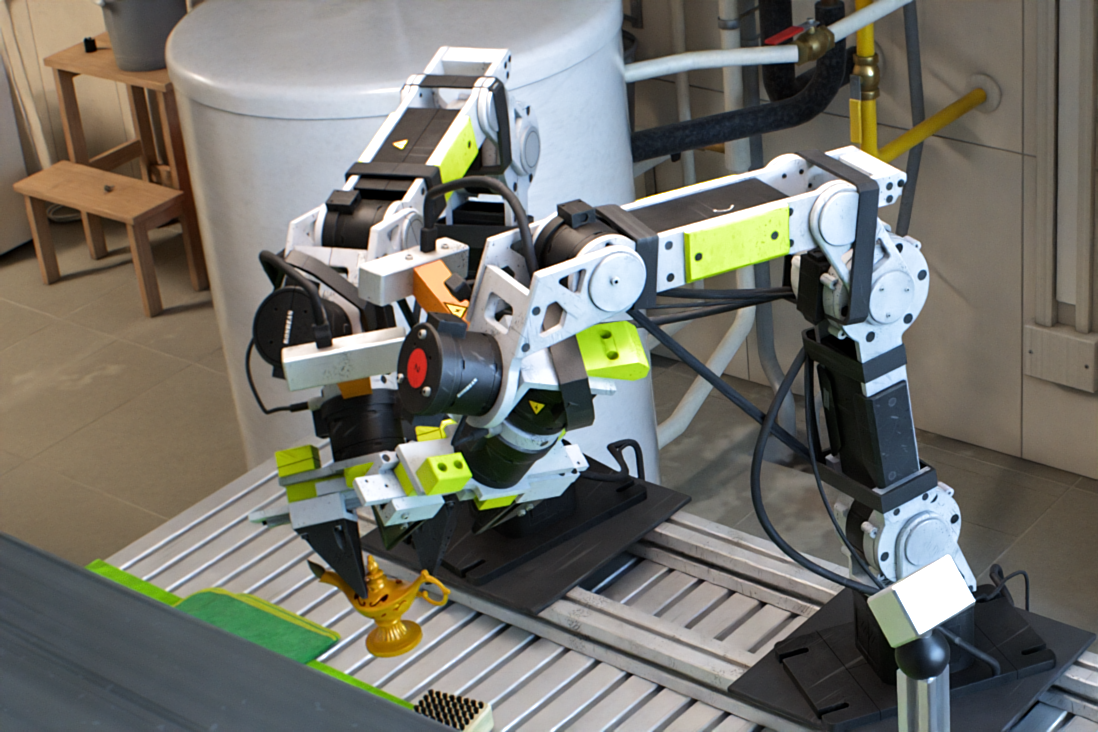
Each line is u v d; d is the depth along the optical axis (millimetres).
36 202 4578
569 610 1903
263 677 205
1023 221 3673
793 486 3858
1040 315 3715
